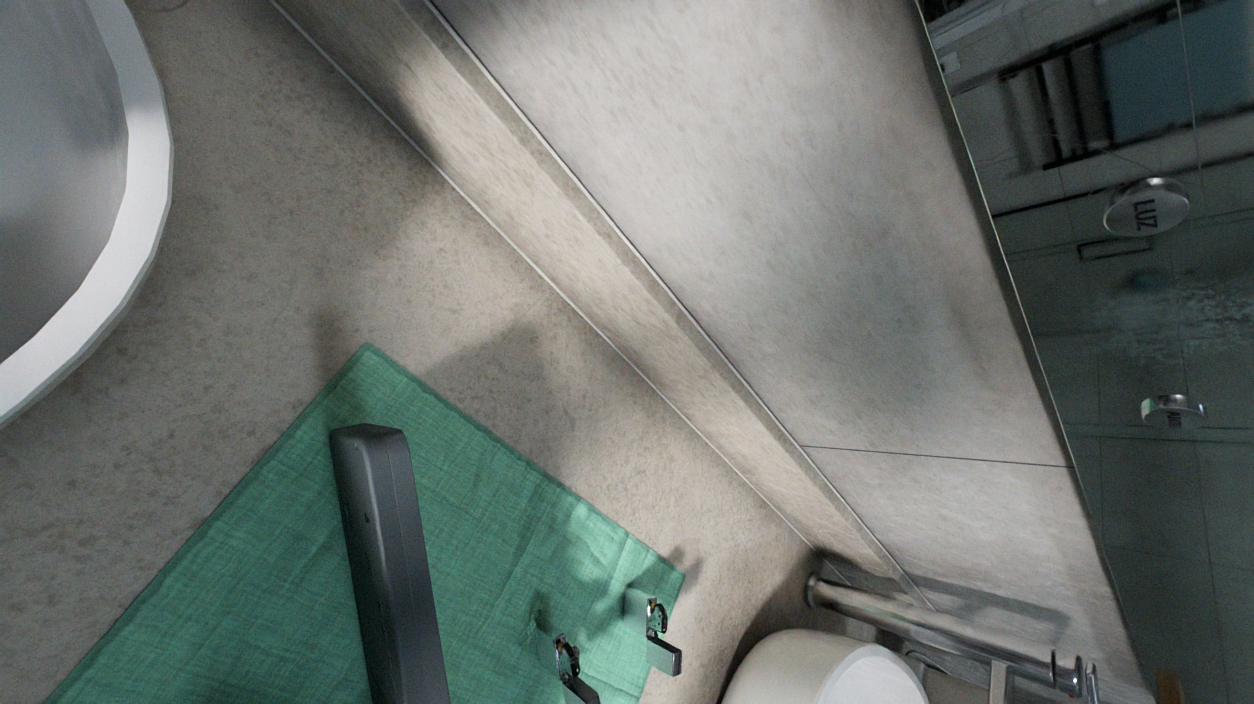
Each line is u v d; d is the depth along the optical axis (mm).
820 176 265
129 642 257
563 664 379
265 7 321
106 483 256
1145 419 250
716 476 586
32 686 235
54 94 231
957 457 412
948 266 273
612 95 285
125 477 261
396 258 363
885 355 353
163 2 287
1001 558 519
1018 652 512
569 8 255
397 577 242
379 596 254
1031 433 348
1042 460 365
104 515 255
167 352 276
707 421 538
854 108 230
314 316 325
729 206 311
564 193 346
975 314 290
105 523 255
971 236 253
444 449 374
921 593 716
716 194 308
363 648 325
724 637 572
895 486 501
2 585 232
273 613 297
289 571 304
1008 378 317
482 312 404
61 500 246
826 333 364
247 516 292
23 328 220
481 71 311
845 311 337
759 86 242
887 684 642
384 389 349
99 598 251
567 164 348
